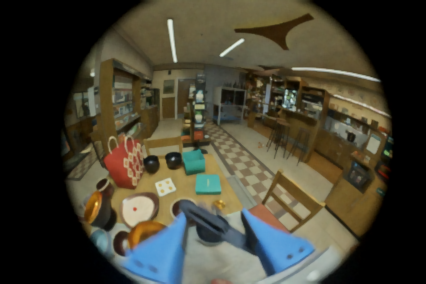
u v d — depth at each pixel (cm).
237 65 417.5
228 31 140.3
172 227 6.0
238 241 6.8
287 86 368.2
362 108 117.7
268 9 53.7
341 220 60.5
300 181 162.6
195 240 26.6
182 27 109.6
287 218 97.7
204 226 6.4
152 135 291.0
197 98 167.8
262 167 201.6
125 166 34.5
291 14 47.6
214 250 23.9
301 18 43.8
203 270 15.7
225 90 469.8
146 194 37.6
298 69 268.2
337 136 202.0
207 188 49.9
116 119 131.5
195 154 69.9
